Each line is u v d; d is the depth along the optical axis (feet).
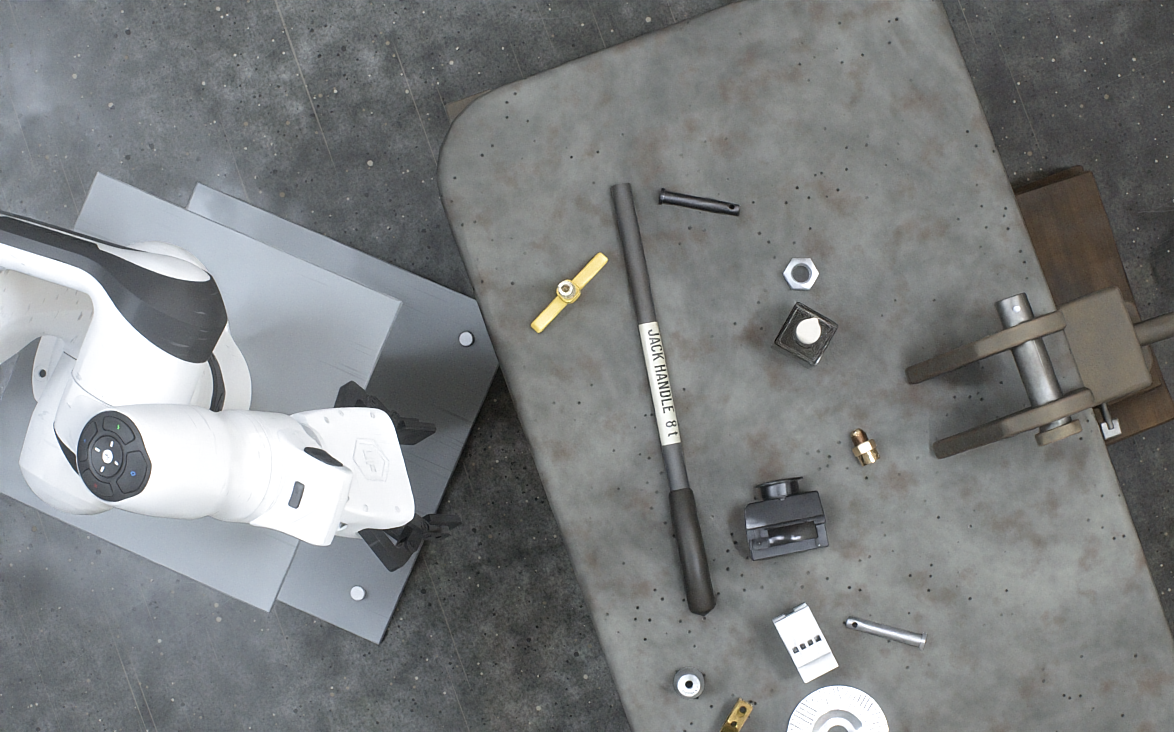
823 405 9.432
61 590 12.195
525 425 9.477
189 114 12.255
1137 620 9.370
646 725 9.411
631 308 9.465
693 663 9.414
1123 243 12.100
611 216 9.479
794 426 9.433
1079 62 12.136
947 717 9.379
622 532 9.438
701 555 9.351
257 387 9.560
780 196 9.463
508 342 9.475
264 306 9.569
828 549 9.413
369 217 12.212
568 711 12.104
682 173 9.477
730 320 9.453
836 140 9.464
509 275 9.483
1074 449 9.399
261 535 9.540
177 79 12.263
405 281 12.155
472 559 12.142
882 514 9.412
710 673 9.411
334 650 12.146
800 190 9.462
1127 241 12.100
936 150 9.452
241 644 12.161
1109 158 12.116
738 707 9.302
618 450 9.449
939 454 9.348
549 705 12.107
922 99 9.460
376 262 12.163
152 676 12.168
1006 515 9.398
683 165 9.478
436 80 12.225
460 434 12.123
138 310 7.268
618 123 9.490
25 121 12.279
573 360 9.465
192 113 12.255
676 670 9.415
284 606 12.161
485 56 12.222
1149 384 10.569
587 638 12.113
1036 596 9.384
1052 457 9.400
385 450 7.770
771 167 9.468
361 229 12.211
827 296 9.445
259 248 9.577
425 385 12.136
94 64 12.278
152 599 12.181
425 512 12.115
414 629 12.139
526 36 12.219
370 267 12.163
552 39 12.215
